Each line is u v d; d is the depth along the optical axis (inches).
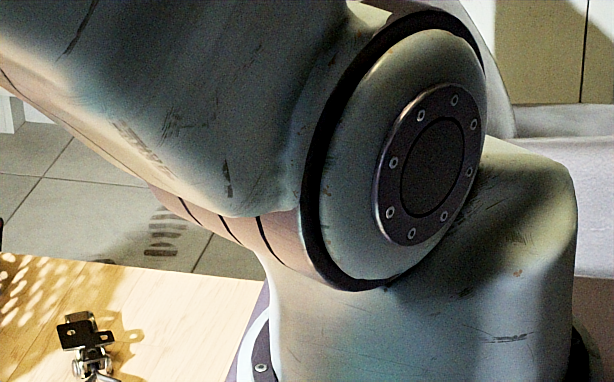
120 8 11.63
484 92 15.32
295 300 17.27
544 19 103.99
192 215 15.53
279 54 13.19
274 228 14.36
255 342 19.46
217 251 104.35
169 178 13.11
